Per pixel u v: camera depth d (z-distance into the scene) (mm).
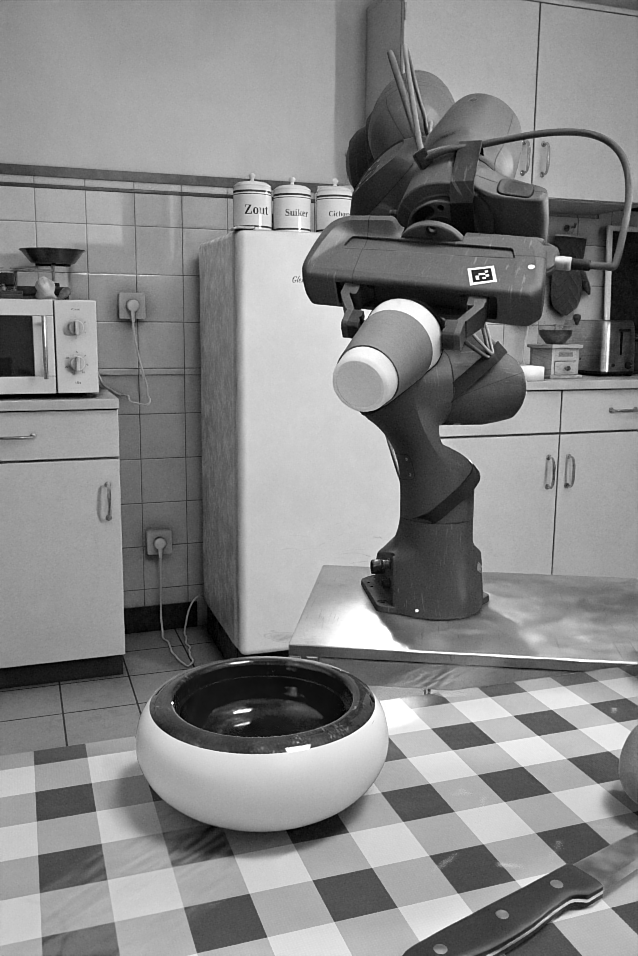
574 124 2878
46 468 2402
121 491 2886
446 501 1251
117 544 2501
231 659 609
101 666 2602
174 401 2895
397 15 2671
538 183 2870
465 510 1269
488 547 2760
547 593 1397
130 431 2863
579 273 3260
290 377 2403
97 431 2431
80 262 2721
